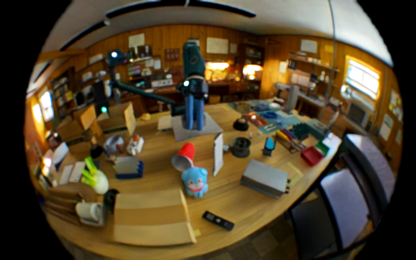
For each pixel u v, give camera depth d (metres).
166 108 3.033
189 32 2.225
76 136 0.364
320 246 0.342
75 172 0.284
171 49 2.297
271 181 0.349
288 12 0.918
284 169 0.428
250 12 1.275
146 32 1.818
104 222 0.175
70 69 1.005
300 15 0.845
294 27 1.389
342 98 1.264
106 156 0.415
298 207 0.803
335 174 0.564
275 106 0.982
